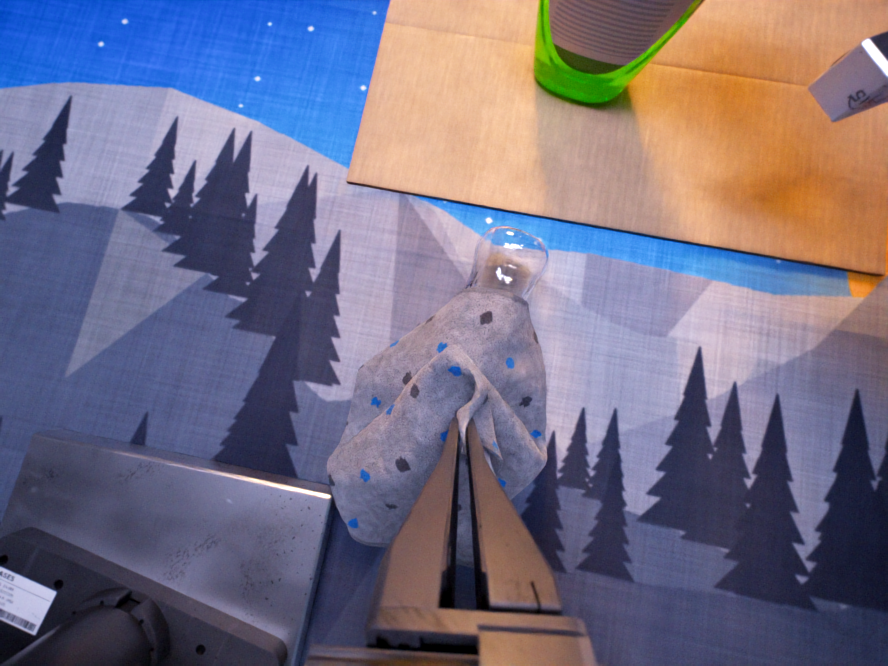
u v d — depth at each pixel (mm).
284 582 211
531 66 271
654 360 242
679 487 231
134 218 263
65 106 277
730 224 251
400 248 257
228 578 212
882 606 220
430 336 210
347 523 220
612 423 237
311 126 271
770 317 245
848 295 246
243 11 286
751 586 222
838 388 238
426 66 272
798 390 238
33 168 270
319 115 273
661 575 224
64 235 263
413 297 252
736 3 275
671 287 249
